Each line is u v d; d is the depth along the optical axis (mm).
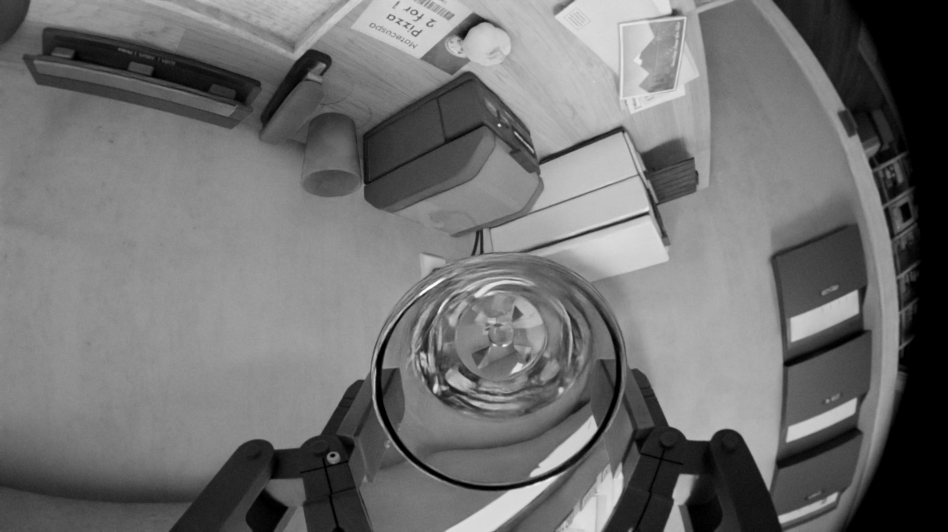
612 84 377
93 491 214
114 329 292
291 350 431
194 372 342
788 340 400
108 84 249
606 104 420
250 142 461
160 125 372
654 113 419
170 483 279
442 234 702
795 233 419
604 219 479
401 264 602
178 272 358
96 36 239
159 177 362
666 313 718
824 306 310
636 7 232
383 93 424
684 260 696
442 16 302
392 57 363
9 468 150
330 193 491
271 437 378
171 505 261
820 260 320
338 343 481
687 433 588
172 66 314
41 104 253
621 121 454
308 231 494
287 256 462
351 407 100
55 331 243
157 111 371
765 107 471
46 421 206
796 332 381
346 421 94
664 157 541
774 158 468
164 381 315
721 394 541
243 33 277
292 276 460
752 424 437
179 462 296
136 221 334
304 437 407
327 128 441
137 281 322
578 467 340
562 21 279
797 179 407
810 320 346
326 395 446
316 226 505
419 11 297
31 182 244
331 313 486
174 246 361
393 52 355
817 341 319
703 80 317
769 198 490
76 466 213
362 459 91
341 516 57
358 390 114
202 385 343
